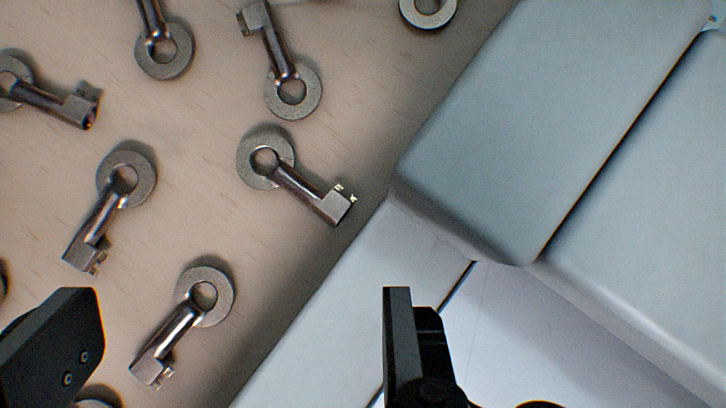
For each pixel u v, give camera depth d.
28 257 0.253
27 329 0.118
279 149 0.249
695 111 0.127
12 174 0.257
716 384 0.123
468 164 0.127
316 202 0.243
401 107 0.256
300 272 0.250
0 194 0.256
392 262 0.200
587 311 0.151
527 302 0.194
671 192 0.125
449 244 0.189
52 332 0.120
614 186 0.126
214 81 0.259
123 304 0.250
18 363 0.109
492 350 0.193
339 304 0.199
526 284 0.195
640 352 0.153
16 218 0.255
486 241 0.127
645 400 0.190
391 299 0.129
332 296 0.199
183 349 0.248
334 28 0.260
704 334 0.122
